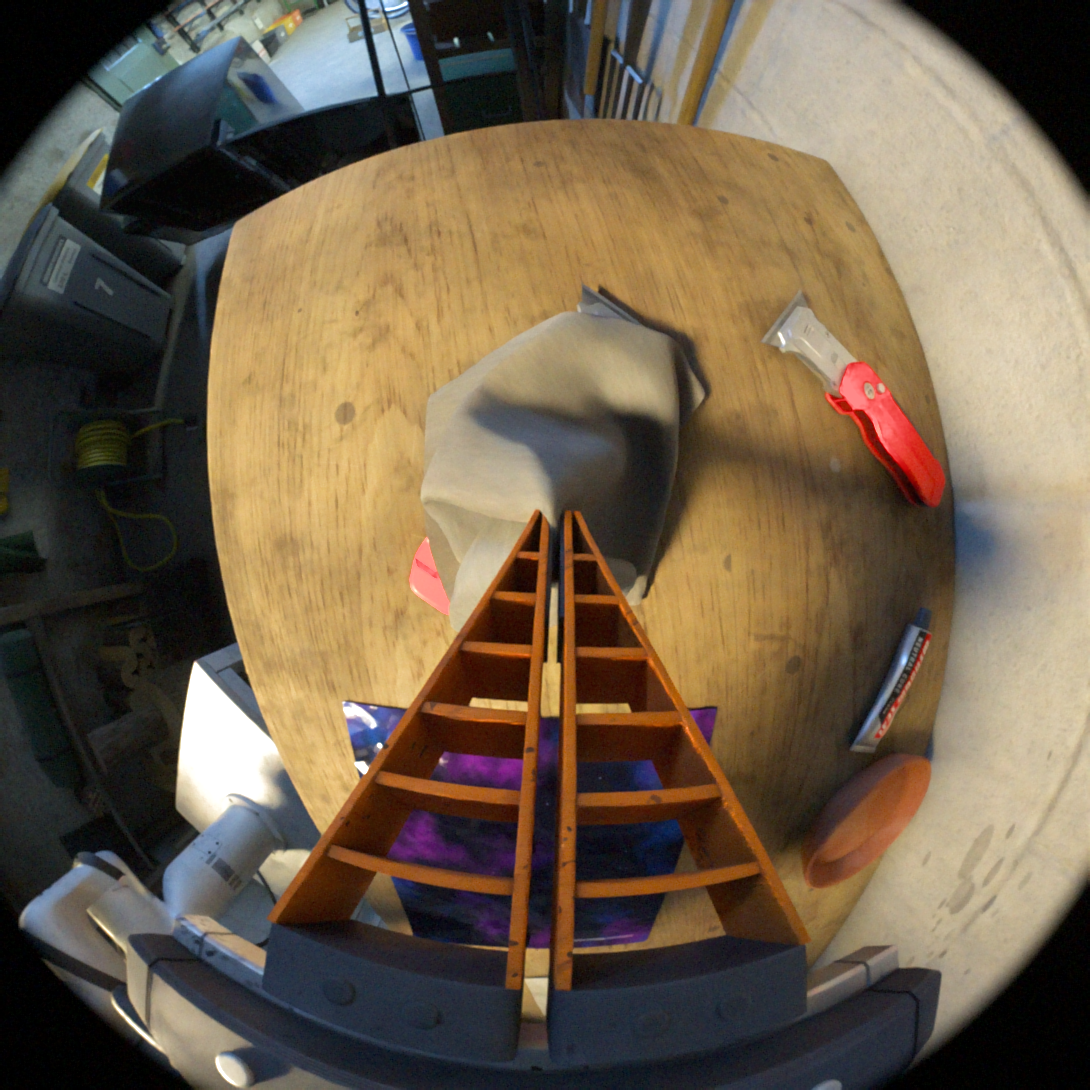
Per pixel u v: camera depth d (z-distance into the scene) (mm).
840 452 175
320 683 188
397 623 185
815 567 180
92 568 878
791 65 98
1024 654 102
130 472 903
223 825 290
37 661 421
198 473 1034
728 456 177
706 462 177
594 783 188
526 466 104
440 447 134
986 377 118
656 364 144
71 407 722
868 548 178
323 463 180
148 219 478
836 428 174
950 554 177
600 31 239
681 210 166
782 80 124
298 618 186
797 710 186
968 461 156
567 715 54
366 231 170
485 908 198
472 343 175
